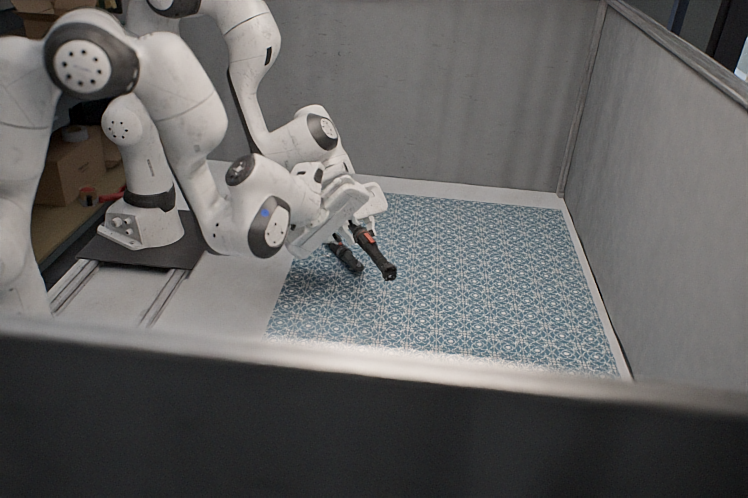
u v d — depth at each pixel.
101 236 1.657
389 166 2.173
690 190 1.175
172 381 0.381
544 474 0.390
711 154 1.105
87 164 3.381
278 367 0.370
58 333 0.383
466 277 1.661
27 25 3.066
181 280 1.555
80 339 0.381
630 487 0.392
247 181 1.091
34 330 0.384
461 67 1.982
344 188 1.238
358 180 2.144
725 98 1.075
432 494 0.412
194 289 1.541
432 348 1.402
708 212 1.098
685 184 1.201
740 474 0.378
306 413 0.387
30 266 1.006
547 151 2.089
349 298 1.547
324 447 0.399
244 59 1.301
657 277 1.291
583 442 0.375
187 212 1.799
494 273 1.686
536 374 0.378
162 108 0.960
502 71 1.975
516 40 1.924
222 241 1.141
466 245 1.807
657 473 0.382
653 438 0.370
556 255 1.789
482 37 1.931
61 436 0.418
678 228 1.211
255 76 1.331
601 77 1.835
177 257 1.592
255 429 0.397
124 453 0.418
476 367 0.379
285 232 1.138
